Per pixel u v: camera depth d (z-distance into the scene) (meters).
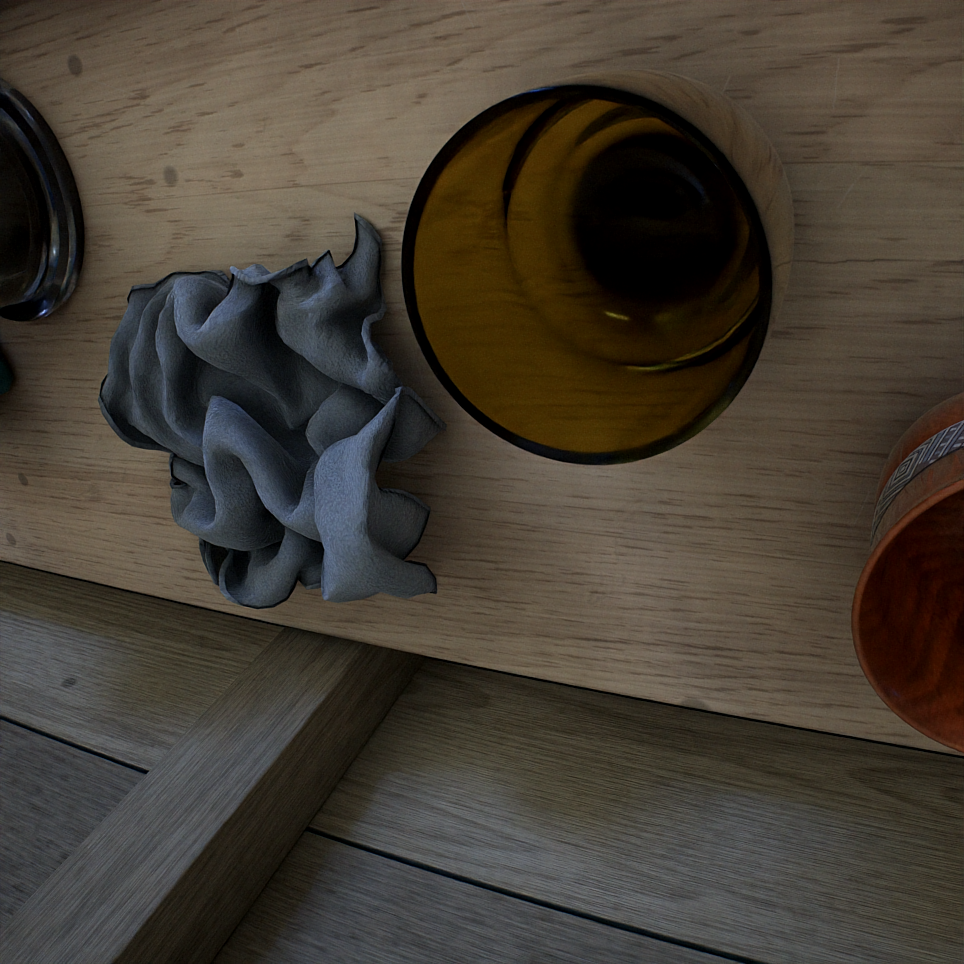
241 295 0.269
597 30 0.209
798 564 0.259
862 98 0.191
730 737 0.359
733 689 0.293
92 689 0.434
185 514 0.322
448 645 0.341
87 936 0.246
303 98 0.251
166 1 0.253
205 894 0.277
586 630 0.307
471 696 0.402
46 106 0.293
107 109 0.283
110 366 0.308
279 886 0.313
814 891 0.286
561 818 0.330
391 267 0.268
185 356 0.300
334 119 0.251
